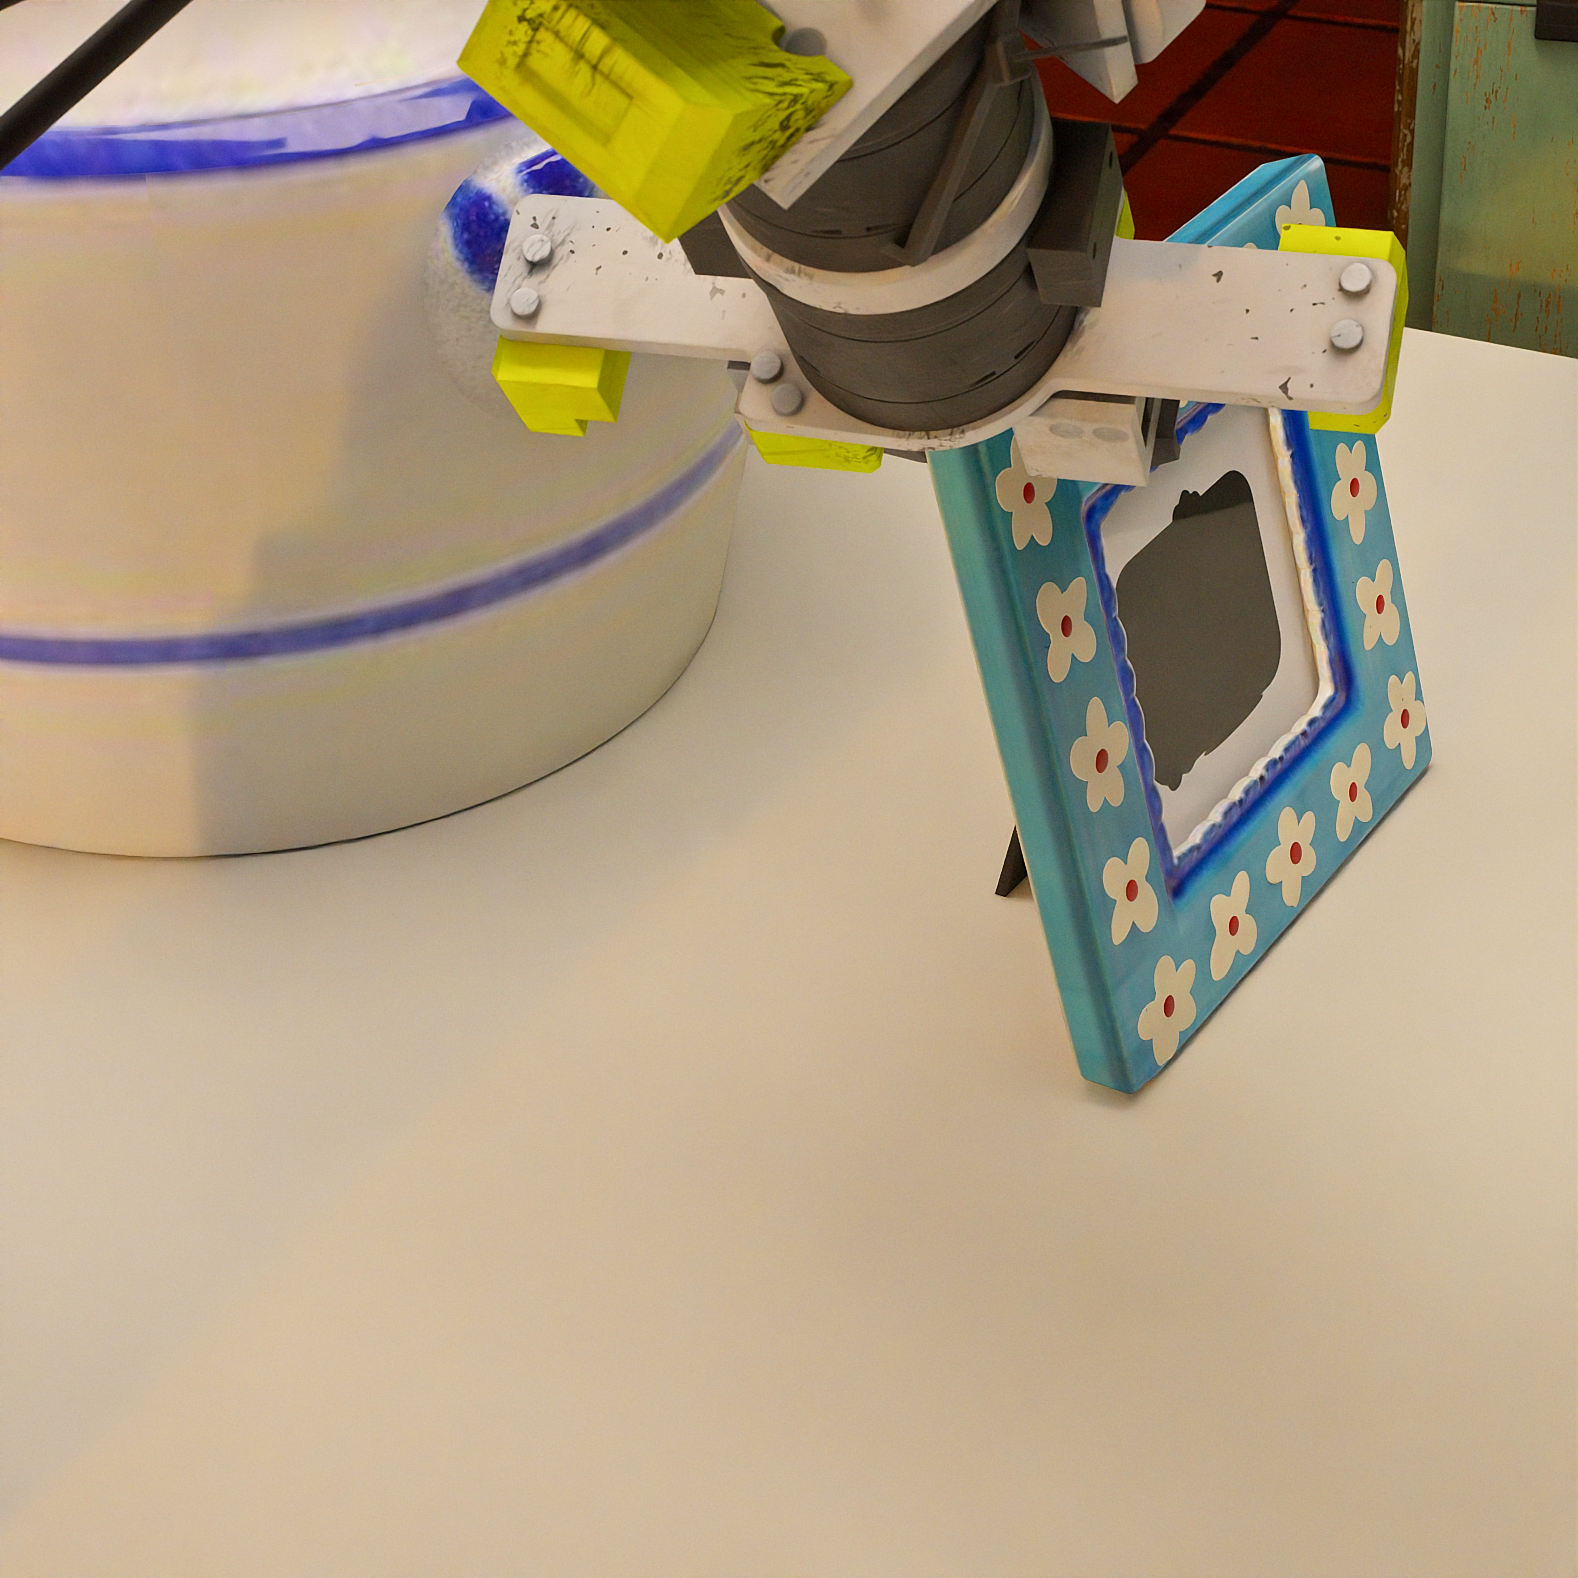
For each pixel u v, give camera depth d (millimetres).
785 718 879
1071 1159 725
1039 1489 644
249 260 724
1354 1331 677
